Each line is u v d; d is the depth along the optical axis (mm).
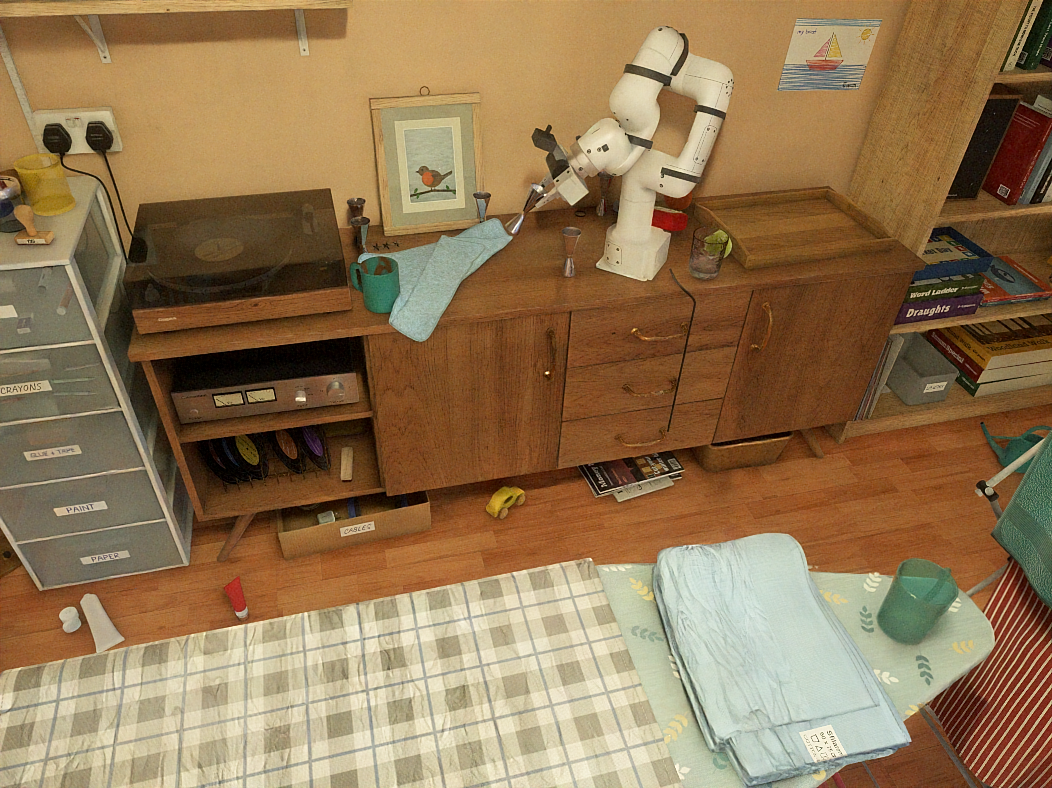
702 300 1819
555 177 1555
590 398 1931
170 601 1943
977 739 1137
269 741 768
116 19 1550
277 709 794
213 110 1705
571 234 1762
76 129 1628
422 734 780
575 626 883
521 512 2213
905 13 1978
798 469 2390
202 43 1616
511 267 1820
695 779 757
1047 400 2668
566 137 1958
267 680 818
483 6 1710
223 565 2033
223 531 2120
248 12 1601
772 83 2008
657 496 2280
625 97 1514
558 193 1554
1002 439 2533
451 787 741
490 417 1886
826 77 2036
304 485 1968
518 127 1909
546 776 752
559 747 775
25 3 1300
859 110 2127
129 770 742
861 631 893
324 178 1866
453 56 1762
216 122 1722
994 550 2170
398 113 1788
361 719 789
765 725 765
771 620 856
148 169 1749
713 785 753
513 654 852
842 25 1954
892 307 2000
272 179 1835
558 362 1828
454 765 757
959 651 878
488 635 869
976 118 1806
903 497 2314
